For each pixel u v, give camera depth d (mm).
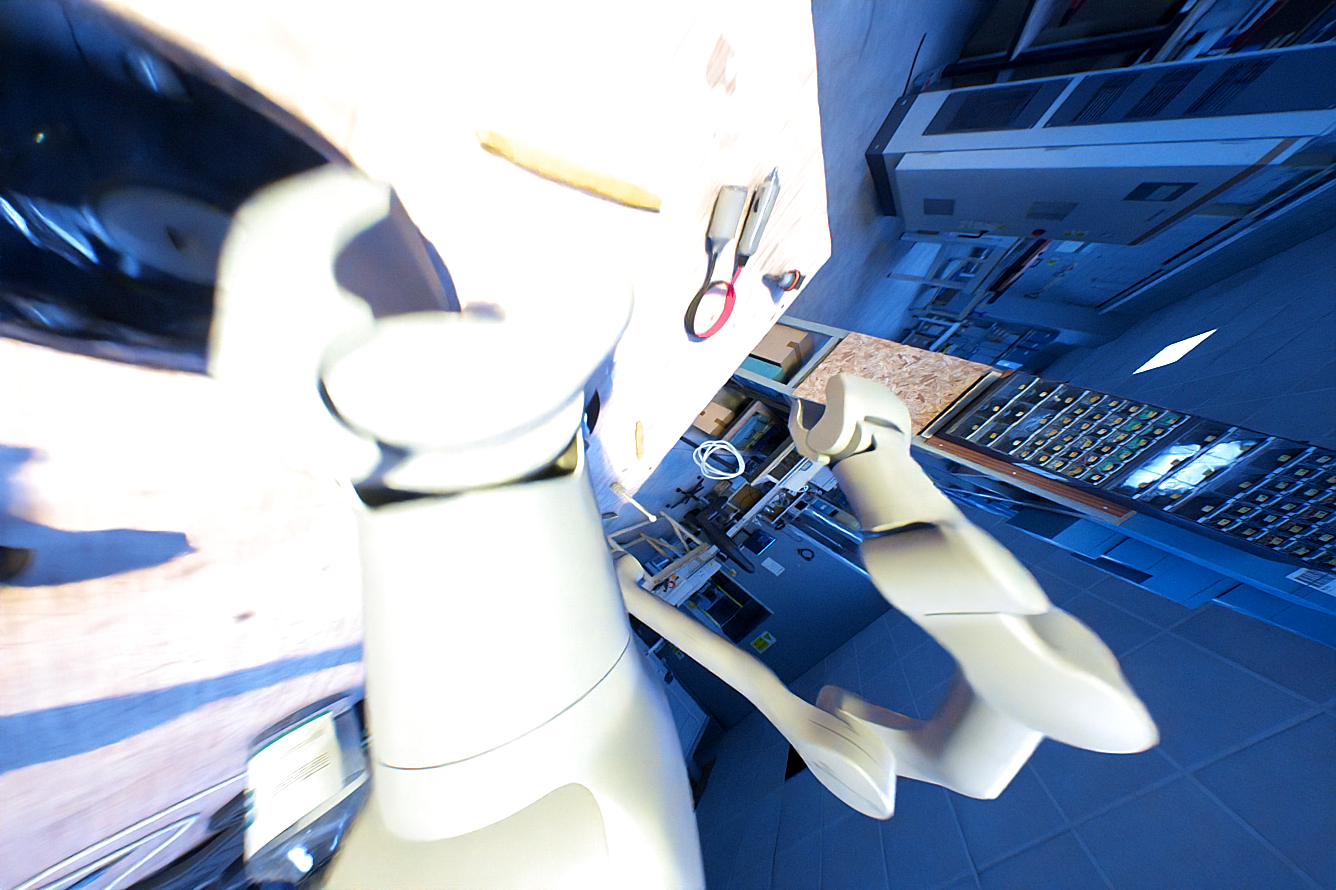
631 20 148
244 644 254
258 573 219
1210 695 1329
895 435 278
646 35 155
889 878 1661
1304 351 2363
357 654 371
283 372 58
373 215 79
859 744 249
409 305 106
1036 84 1145
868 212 1950
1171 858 1093
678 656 5118
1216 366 2965
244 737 341
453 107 131
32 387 113
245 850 470
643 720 74
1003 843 1441
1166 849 1114
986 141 1257
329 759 341
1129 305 5280
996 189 1396
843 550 7709
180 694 248
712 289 327
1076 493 1098
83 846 296
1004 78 1434
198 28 91
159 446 145
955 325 5543
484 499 70
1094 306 5576
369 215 79
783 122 242
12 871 262
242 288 60
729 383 2227
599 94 159
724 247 295
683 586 2753
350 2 102
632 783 62
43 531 140
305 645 302
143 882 406
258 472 177
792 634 4352
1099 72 1060
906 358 1430
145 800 308
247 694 297
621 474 505
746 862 2433
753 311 415
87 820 276
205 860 429
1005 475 1209
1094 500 1075
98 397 124
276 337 60
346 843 61
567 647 68
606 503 550
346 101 114
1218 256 4050
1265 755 1117
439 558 64
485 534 68
